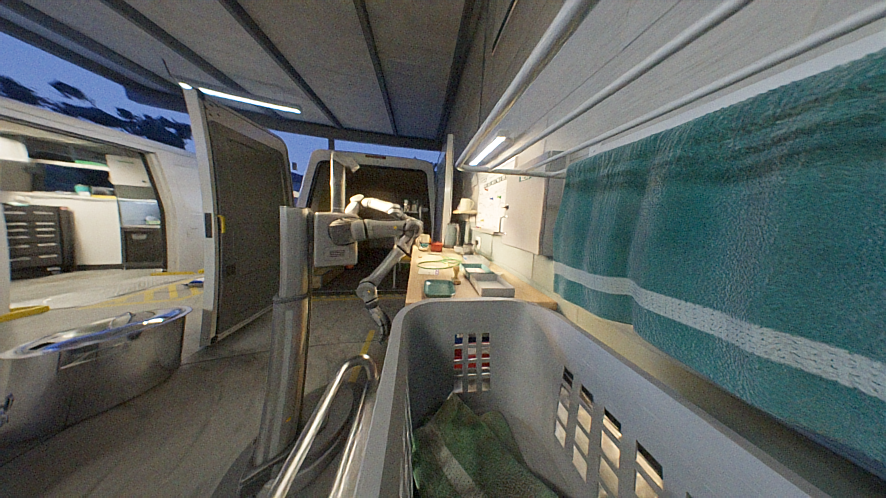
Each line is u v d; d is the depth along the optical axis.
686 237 0.278
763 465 0.221
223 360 1.576
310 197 2.701
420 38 2.044
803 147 0.218
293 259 0.829
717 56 0.385
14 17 2.952
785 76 0.324
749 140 0.250
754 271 0.232
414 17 1.869
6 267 2.407
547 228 0.647
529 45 0.938
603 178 0.369
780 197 0.222
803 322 0.220
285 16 2.044
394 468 0.205
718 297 0.259
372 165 2.851
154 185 3.303
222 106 1.722
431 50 2.168
